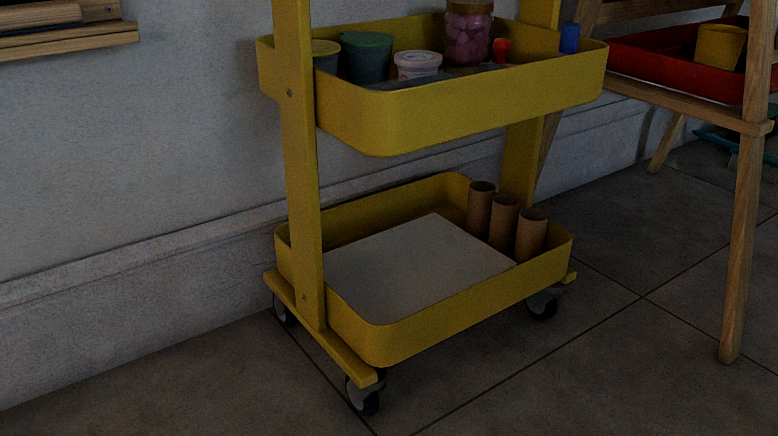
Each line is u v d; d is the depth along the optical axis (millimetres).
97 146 796
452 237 1023
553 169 1418
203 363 942
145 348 949
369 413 824
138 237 886
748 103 803
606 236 1299
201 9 802
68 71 736
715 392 894
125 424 830
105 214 841
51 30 642
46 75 723
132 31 675
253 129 926
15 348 819
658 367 942
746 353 970
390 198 1077
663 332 1017
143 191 861
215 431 823
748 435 820
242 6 834
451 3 891
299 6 620
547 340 999
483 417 852
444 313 798
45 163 764
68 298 837
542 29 873
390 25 920
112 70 767
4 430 814
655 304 1087
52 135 756
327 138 1017
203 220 941
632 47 974
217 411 855
